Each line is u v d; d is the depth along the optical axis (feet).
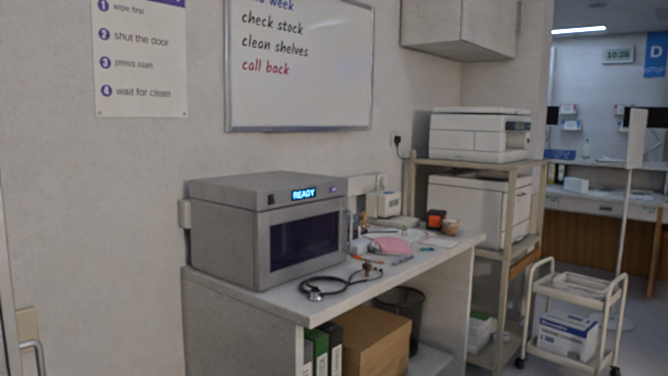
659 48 17.995
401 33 7.915
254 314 4.278
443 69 9.406
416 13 7.691
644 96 18.548
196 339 4.980
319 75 6.421
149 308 4.793
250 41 5.405
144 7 4.376
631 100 18.867
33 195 3.811
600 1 14.042
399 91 8.170
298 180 4.922
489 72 9.685
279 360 4.124
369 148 7.635
